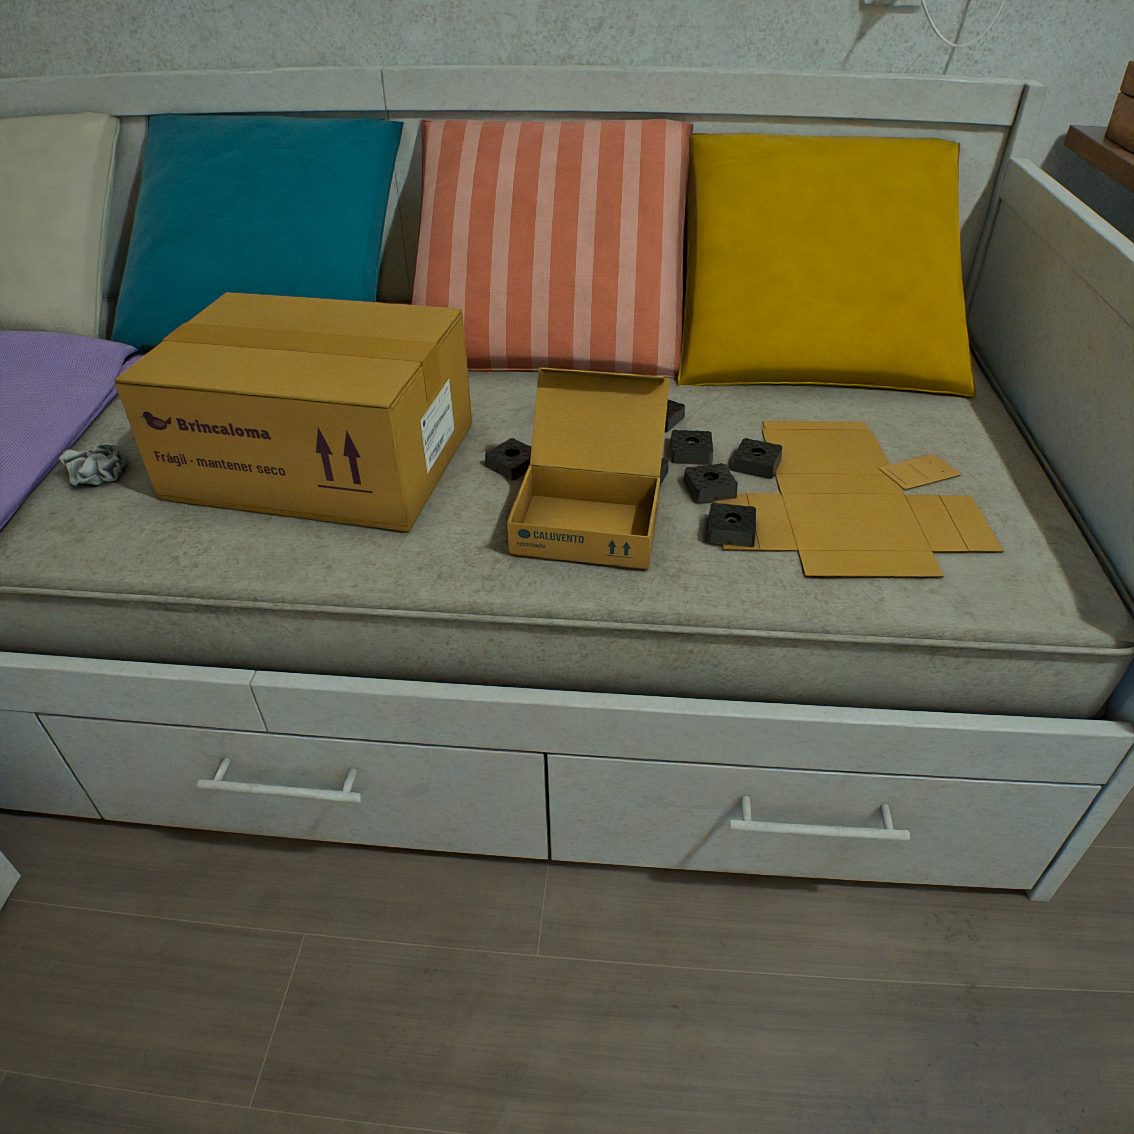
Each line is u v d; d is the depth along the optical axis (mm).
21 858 1119
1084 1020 946
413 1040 945
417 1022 960
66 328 1270
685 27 1212
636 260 1179
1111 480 937
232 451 917
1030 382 1150
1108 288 946
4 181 1255
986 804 943
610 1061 927
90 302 1291
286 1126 875
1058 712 883
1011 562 895
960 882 1052
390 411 840
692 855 1060
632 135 1219
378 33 1251
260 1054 931
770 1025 954
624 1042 942
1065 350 1054
